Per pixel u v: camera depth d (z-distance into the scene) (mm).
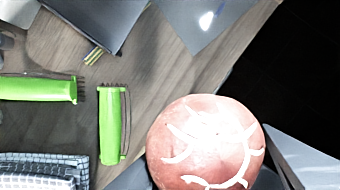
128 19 306
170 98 399
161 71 390
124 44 380
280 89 1205
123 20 306
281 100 1217
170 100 400
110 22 306
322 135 1259
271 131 89
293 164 69
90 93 394
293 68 1186
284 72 1189
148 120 406
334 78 1202
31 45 378
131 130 409
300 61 1181
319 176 62
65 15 304
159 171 87
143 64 387
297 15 1139
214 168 80
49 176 345
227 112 84
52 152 413
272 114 1230
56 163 387
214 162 80
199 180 83
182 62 388
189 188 84
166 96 399
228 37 382
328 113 1236
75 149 413
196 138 80
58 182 343
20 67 384
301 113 1233
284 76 1193
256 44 1159
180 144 82
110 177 425
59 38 376
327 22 1151
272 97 1212
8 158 385
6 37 359
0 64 376
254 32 382
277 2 374
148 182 101
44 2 293
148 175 101
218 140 80
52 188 348
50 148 412
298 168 67
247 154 84
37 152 412
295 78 1196
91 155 416
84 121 404
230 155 81
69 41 378
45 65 384
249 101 1214
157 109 403
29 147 410
